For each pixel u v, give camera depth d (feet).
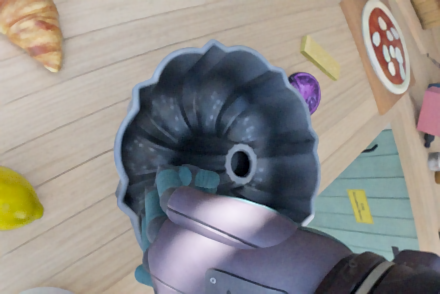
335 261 0.357
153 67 1.199
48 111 0.963
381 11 2.342
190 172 0.634
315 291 0.332
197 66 1.119
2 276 0.828
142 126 1.131
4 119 0.879
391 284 0.292
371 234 3.398
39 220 0.917
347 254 0.367
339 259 0.359
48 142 0.956
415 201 2.696
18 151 0.898
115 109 1.099
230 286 0.397
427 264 1.352
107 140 1.074
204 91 1.271
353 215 3.504
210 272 0.411
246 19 1.510
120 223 1.073
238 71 1.189
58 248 0.942
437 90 2.463
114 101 1.099
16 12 0.810
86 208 1.015
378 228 3.278
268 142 1.398
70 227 0.972
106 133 1.073
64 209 0.967
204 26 1.357
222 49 1.000
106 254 1.032
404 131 2.511
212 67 1.110
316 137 1.235
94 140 1.047
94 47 1.067
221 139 1.091
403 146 2.578
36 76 0.945
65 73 1.003
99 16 1.084
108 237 1.043
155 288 0.507
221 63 1.116
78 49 1.033
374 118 2.168
